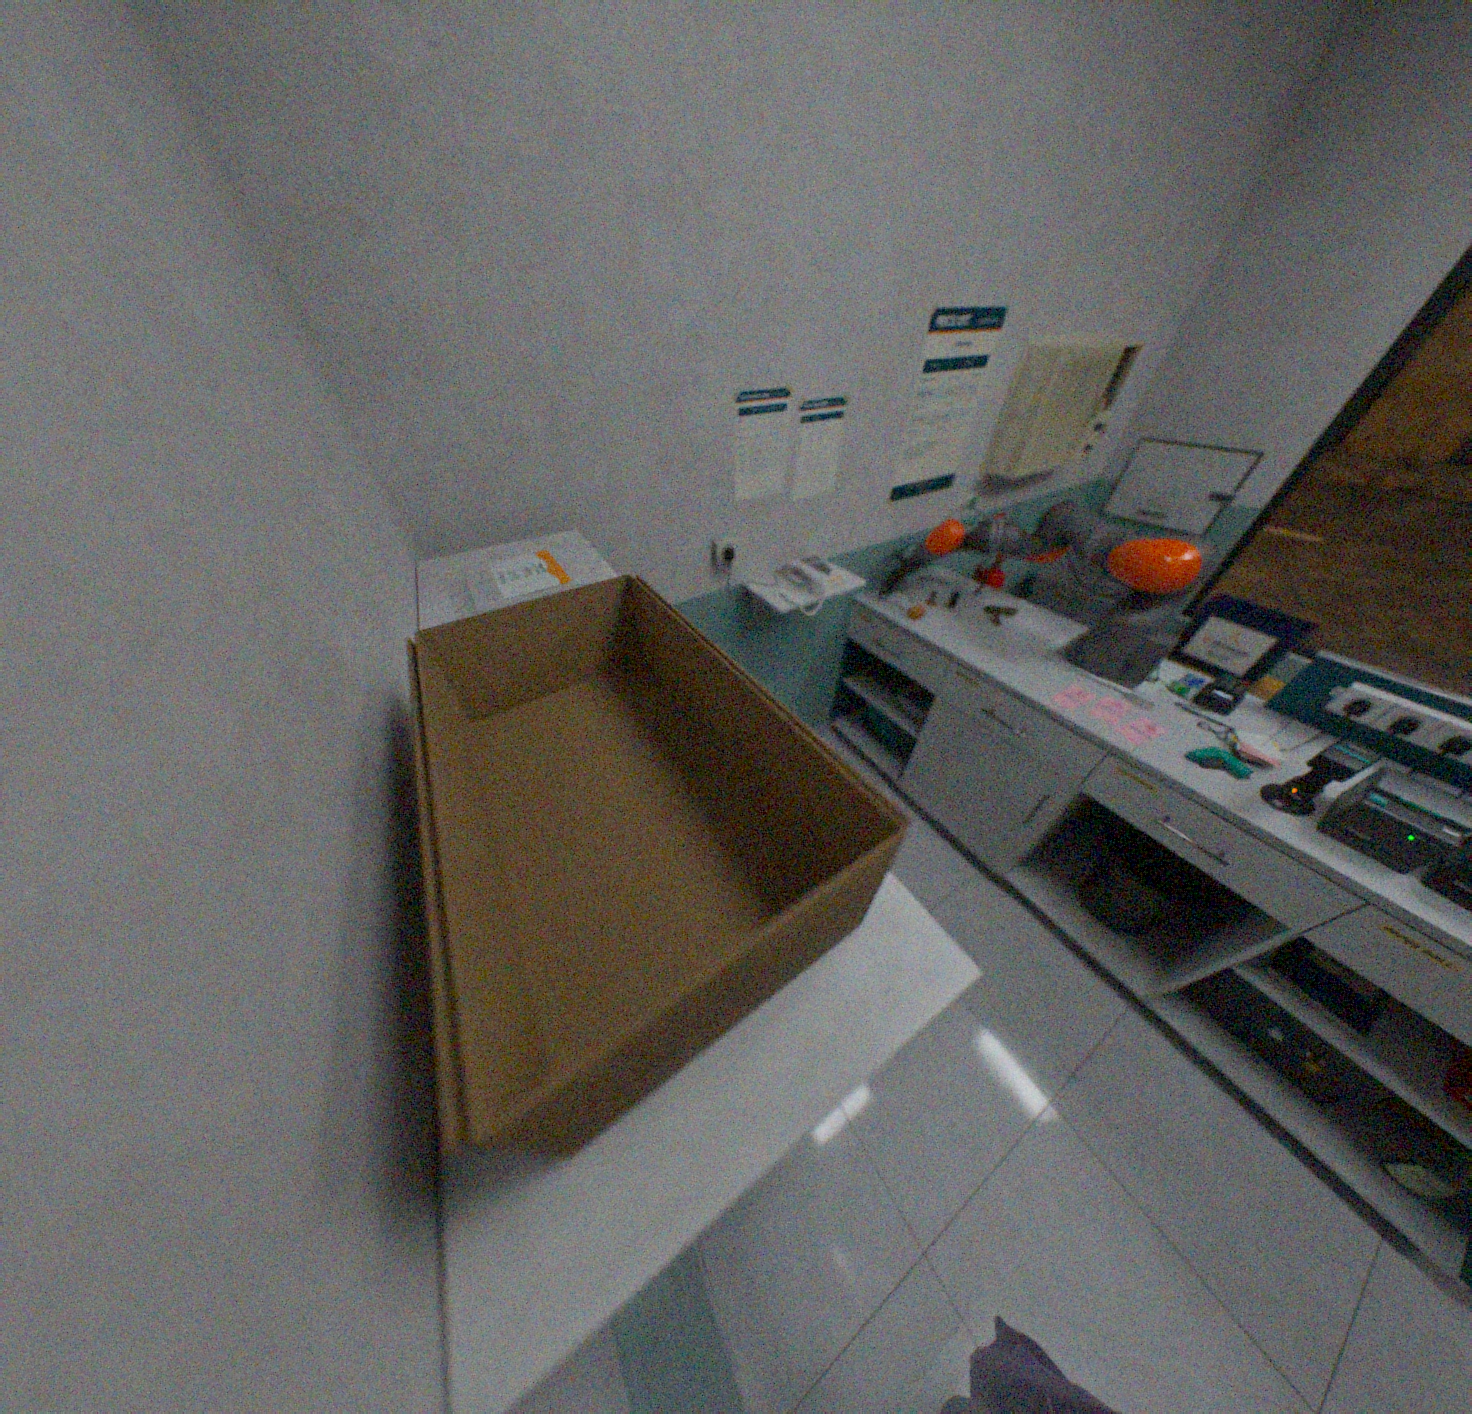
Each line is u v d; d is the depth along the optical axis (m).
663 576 1.457
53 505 0.181
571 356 1.002
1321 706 1.274
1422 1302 1.070
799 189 1.042
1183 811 1.186
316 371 0.742
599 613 0.557
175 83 0.580
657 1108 0.271
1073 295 1.672
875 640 1.998
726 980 0.221
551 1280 0.223
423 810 0.282
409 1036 0.280
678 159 0.907
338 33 0.647
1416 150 1.533
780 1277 1.127
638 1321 0.496
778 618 1.861
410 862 0.377
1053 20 1.111
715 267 1.045
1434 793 0.952
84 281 0.252
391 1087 0.245
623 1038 0.186
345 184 0.723
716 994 0.226
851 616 2.084
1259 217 1.844
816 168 1.035
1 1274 0.098
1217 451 2.158
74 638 0.168
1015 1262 1.134
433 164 0.756
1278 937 1.114
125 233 0.316
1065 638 1.708
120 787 0.164
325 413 0.691
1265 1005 1.298
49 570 0.169
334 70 0.662
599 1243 0.231
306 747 0.291
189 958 0.164
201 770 0.202
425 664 0.424
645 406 1.139
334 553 0.486
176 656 0.213
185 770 0.194
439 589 0.856
